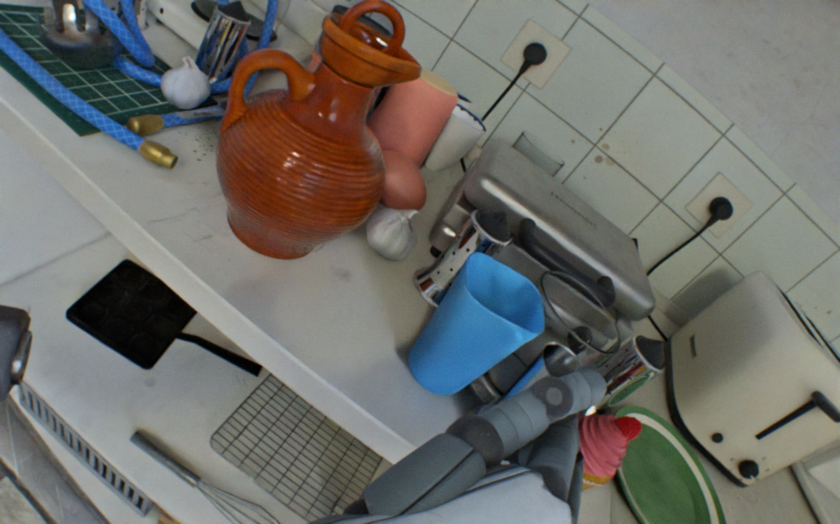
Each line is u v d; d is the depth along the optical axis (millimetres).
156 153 340
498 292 339
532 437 132
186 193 349
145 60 398
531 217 425
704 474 431
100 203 304
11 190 518
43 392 535
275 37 607
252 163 278
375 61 264
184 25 513
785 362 415
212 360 734
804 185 619
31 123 302
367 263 414
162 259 302
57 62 365
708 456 476
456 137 600
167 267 304
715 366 492
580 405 138
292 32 665
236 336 307
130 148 348
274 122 281
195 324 764
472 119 650
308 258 375
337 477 705
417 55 748
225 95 496
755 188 645
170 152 350
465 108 648
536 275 451
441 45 728
